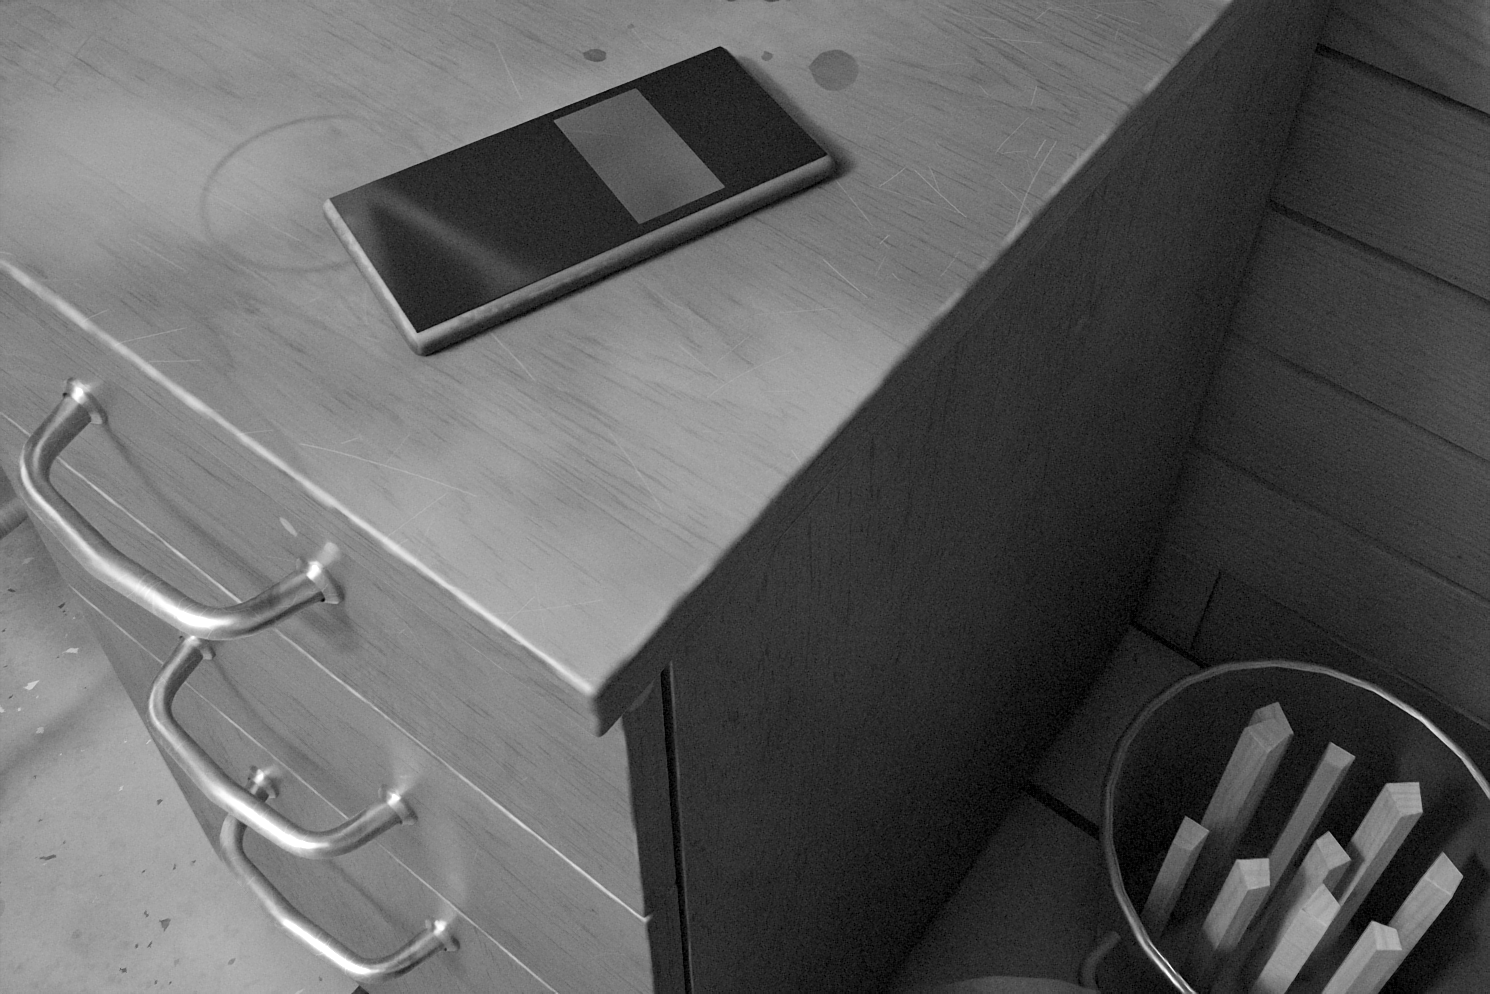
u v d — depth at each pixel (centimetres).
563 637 40.9
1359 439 100.5
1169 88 58.3
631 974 60.7
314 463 44.4
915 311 48.9
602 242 49.2
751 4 59.3
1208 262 83.9
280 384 46.3
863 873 81.6
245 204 51.4
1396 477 100.4
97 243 50.0
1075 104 55.8
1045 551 82.8
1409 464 99.1
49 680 120.9
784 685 55.9
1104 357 73.9
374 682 58.7
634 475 44.4
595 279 49.2
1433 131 84.3
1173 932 109.6
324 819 78.9
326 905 93.0
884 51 57.6
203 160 52.8
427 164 51.4
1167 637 125.3
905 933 100.7
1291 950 91.3
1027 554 79.5
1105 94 56.2
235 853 79.0
